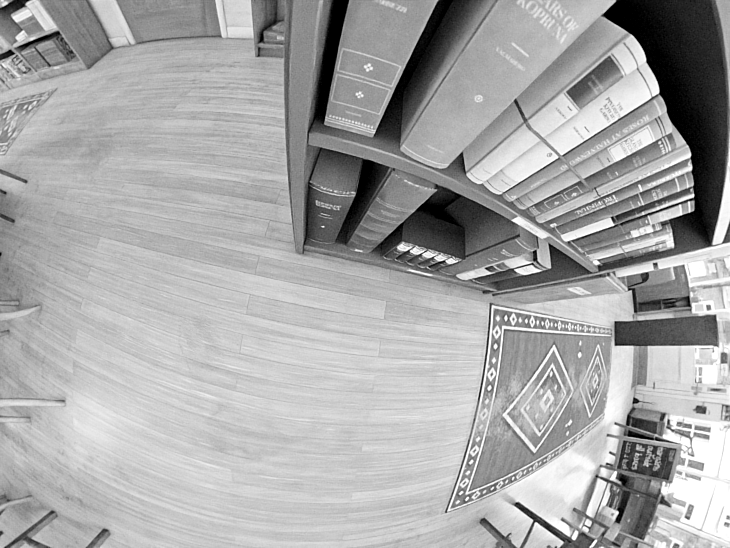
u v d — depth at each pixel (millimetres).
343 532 473
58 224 385
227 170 655
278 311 619
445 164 227
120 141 528
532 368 845
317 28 88
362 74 139
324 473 532
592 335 1132
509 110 164
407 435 632
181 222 578
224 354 546
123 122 540
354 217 566
